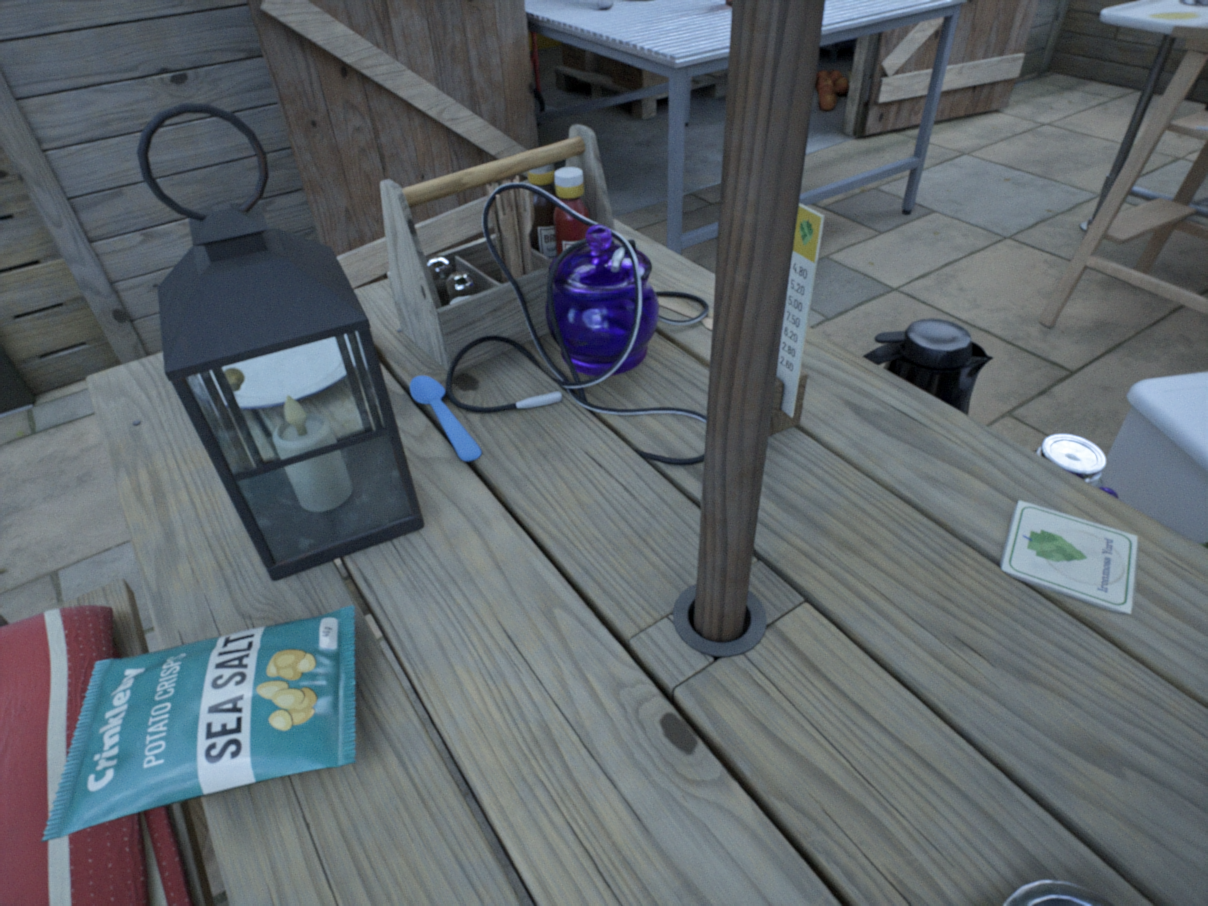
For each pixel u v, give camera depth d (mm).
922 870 439
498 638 576
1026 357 2115
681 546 638
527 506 683
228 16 1926
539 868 449
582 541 647
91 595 1017
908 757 491
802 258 626
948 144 3402
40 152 1845
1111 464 1283
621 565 625
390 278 871
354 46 1949
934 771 483
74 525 1760
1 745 797
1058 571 597
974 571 605
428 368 860
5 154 1852
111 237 2042
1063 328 2216
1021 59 3530
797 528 648
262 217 518
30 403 2137
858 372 819
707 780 485
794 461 714
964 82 3484
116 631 970
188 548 661
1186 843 444
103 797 461
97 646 899
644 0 2486
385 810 479
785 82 314
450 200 2392
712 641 571
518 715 526
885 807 467
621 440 750
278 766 475
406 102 2141
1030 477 684
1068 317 2260
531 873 447
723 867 445
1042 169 3134
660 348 872
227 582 629
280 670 516
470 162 2385
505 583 616
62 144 1871
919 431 739
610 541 646
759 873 442
